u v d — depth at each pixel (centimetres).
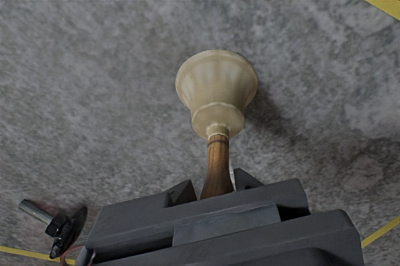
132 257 8.8
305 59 24.8
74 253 41.2
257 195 10.0
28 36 23.1
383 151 31.3
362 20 23.0
